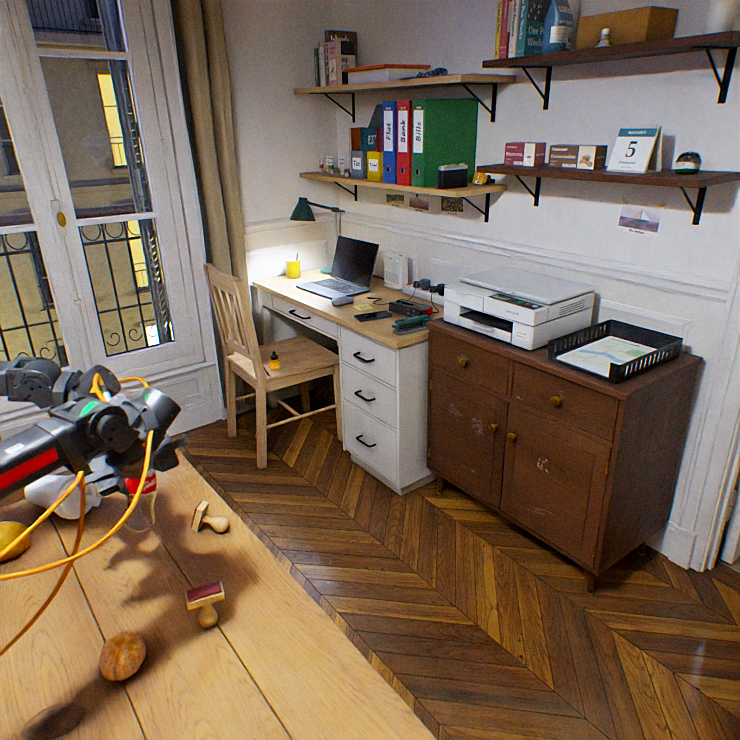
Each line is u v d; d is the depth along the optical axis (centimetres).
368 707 88.2
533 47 199.3
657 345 197.6
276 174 307.7
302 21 292.2
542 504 207.6
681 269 194.0
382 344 237.7
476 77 213.4
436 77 218.2
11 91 235.0
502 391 209.4
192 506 133.7
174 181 281.0
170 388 308.1
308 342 310.1
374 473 274.2
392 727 85.3
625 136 184.4
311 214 294.9
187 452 299.1
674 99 183.4
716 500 204.1
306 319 282.6
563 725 164.5
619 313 214.6
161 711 88.7
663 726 164.2
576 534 198.8
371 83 247.0
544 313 197.6
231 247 292.8
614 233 209.1
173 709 88.9
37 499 130.9
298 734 84.8
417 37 259.2
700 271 189.6
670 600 204.3
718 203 180.7
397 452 249.0
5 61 231.3
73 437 76.1
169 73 262.8
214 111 269.8
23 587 112.6
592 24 179.3
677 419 197.2
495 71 231.6
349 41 281.0
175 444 97.1
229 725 86.3
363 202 318.6
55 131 247.8
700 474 205.1
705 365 195.8
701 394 199.3
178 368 309.1
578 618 197.5
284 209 316.4
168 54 260.4
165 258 290.0
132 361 295.1
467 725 164.7
